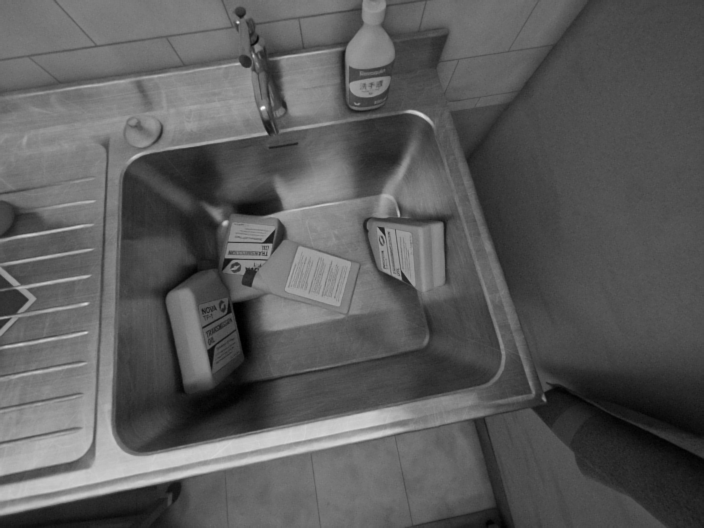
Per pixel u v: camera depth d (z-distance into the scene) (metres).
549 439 0.681
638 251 0.404
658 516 0.318
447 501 1.060
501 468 0.969
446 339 0.529
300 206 0.700
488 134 0.706
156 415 0.393
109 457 0.322
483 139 0.731
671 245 0.363
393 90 0.454
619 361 0.463
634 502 0.482
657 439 0.355
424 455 1.099
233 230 0.629
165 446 0.334
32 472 0.322
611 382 0.485
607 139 0.419
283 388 0.506
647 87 0.358
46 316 0.370
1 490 0.314
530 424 0.749
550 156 0.528
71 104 0.407
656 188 0.368
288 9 0.349
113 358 0.350
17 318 0.368
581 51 0.434
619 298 0.444
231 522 1.047
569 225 0.513
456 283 0.449
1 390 0.347
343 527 1.041
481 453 1.100
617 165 0.411
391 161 0.575
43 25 0.319
